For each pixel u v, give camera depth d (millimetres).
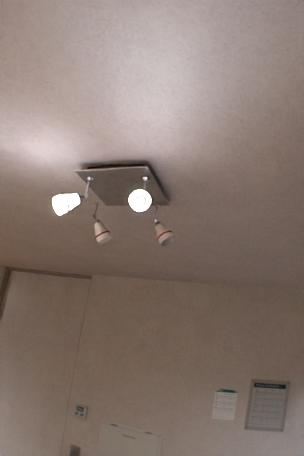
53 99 701
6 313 2737
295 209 1029
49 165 1001
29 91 679
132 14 467
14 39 530
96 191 1068
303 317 1941
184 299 2240
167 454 1828
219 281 2135
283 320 1976
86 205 1265
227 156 823
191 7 438
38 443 2161
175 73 587
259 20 436
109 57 567
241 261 1652
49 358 2441
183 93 636
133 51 547
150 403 2010
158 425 1931
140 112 713
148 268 2072
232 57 524
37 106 729
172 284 2310
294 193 935
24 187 1184
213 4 426
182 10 447
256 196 995
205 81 594
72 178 1066
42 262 2425
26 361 2488
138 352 2182
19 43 540
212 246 1499
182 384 2005
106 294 2433
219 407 1872
